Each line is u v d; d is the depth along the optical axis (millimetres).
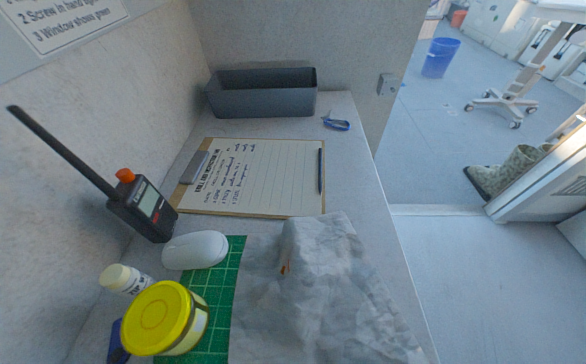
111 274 258
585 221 1137
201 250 314
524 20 2619
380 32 604
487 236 1249
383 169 1642
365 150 494
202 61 654
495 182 1353
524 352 906
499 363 887
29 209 235
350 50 642
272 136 547
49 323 253
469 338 946
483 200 1413
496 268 1131
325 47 638
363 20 584
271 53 655
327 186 429
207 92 544
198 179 452
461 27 3643
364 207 392
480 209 1365
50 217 255
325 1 555
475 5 3348
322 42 628
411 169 1627
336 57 658
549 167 1005
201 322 257
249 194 419
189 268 321
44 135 196
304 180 436
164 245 362
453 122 1990
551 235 1234
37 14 232
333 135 537
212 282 316
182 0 545
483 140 1804
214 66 691
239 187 432
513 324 971
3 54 205
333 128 557
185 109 555
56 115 262
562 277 1087
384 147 1808
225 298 301
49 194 254
